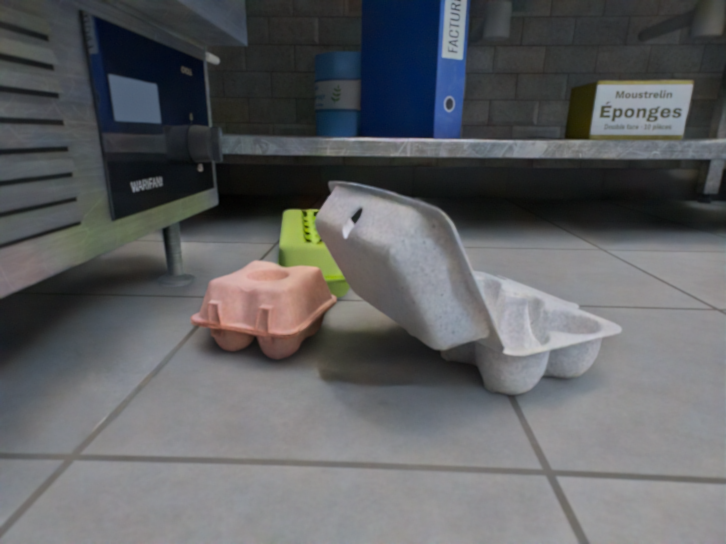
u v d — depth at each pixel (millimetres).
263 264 480
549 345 355
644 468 297
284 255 564
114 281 646
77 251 357
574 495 274
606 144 829
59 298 579
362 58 1129
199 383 388
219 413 348
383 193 336
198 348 451
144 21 454
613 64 1403
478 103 1446
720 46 1380
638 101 921
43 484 279
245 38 592
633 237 963
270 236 934
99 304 561
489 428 334
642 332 501
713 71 1400
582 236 968
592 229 1040
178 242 628
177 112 519
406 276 299
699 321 533
